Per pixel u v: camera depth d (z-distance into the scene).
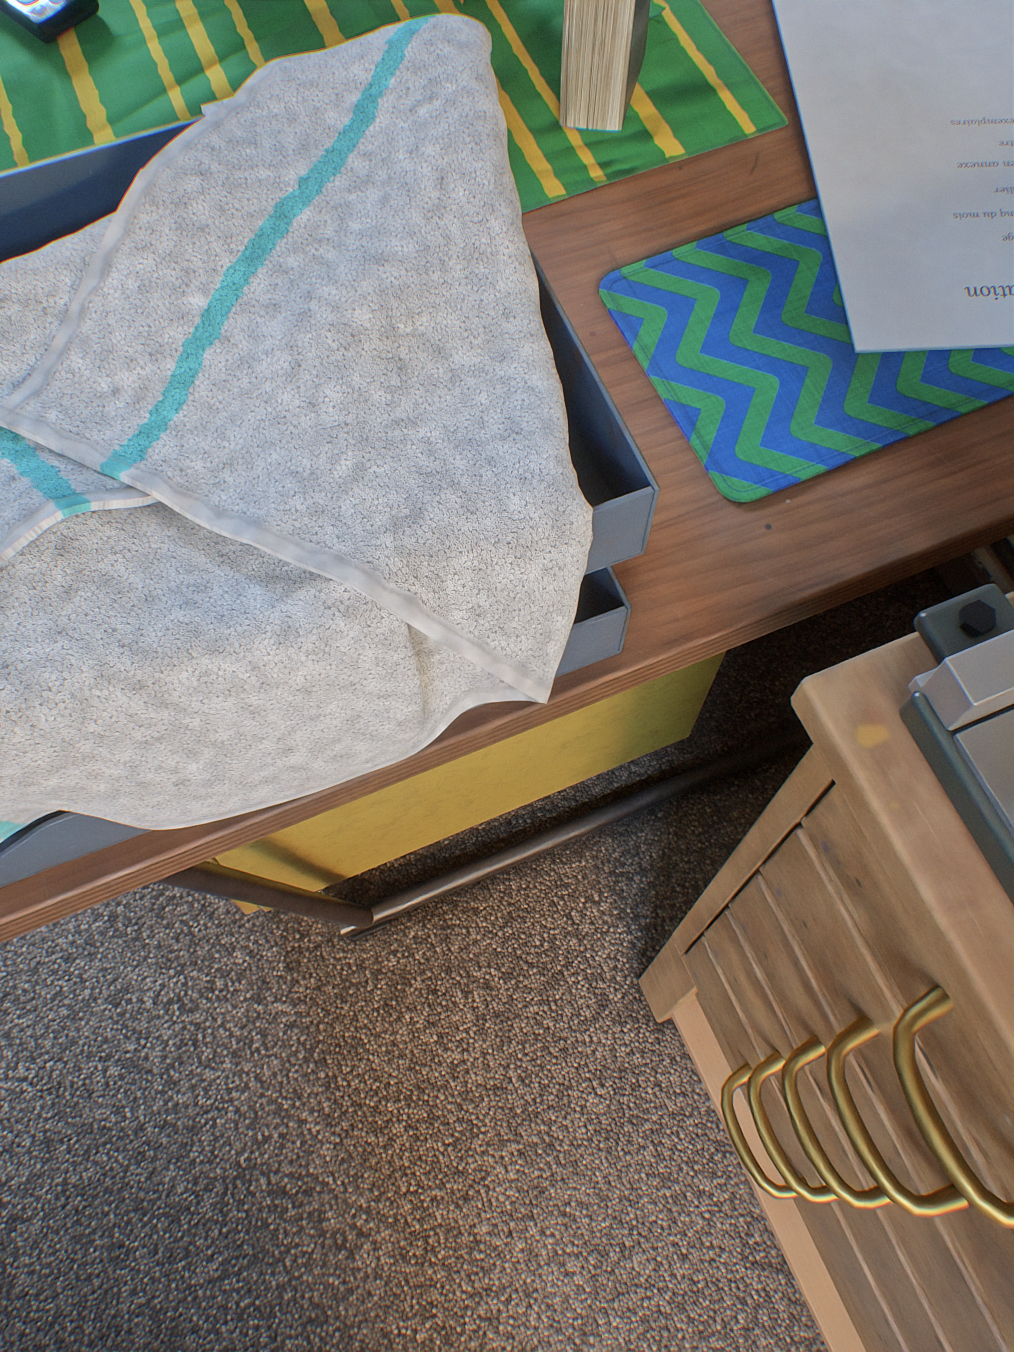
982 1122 0.519
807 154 0.731
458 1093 1.208
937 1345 0.708
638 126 0.739
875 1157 0.580
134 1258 1.146
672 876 1.299
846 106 0.737
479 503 0.436
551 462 0.439
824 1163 0.676
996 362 0.664
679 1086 1.212
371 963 1.260
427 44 0.517
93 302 0.478
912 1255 0.689
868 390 0.656
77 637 0.416
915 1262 0.688
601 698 0.610
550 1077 1.214
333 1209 1.164
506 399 0.460
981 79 0.750
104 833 0.537
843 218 0.699
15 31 0.771
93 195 0.539
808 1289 1.055
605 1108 1.203
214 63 0.760
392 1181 1.174
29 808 0.476
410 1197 1.169
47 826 0.505
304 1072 1.215
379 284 0.466
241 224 0.480
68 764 0.432
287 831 1.014
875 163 0.718
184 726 0.436
